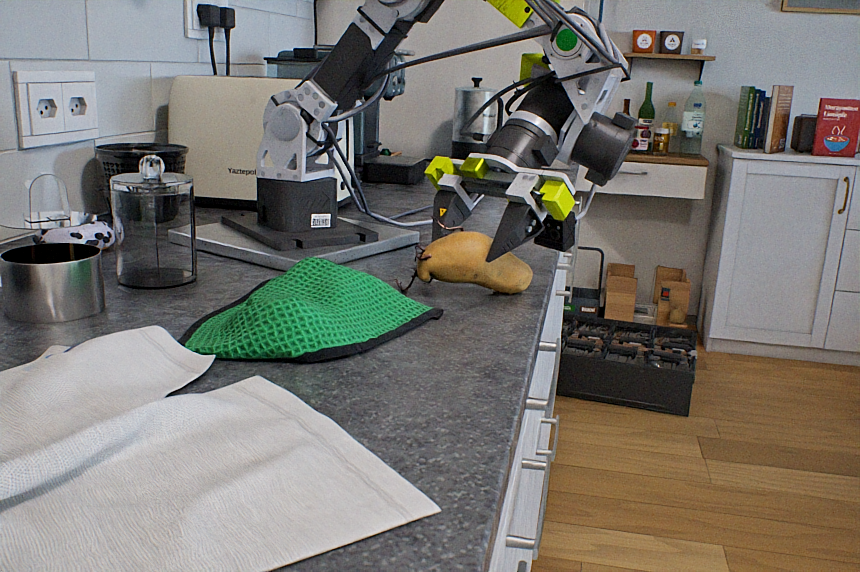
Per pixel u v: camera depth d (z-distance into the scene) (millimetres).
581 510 2111
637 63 3496
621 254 3727
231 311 689
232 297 739
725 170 3303
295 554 353
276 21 1618
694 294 3705
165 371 543
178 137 1158
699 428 2633
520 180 745
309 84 870
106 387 505
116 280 779
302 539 364
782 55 3367
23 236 945
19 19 901
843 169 3060
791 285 3220
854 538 2022
